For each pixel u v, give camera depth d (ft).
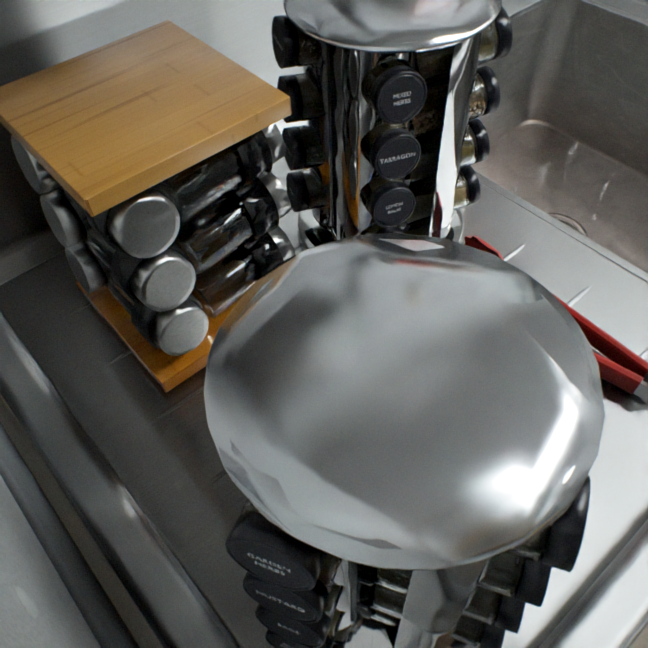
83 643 1.036
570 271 2.207
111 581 2.148
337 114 1.795
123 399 1.938
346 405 0.878
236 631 1.515
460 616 1.195
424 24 1.563
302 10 1.650
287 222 2.415
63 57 2.013
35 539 1.261
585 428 0.864
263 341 0.964
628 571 1.477
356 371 0.913
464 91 1.789
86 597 1.230
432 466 0.820
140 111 1.518
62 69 1.653
